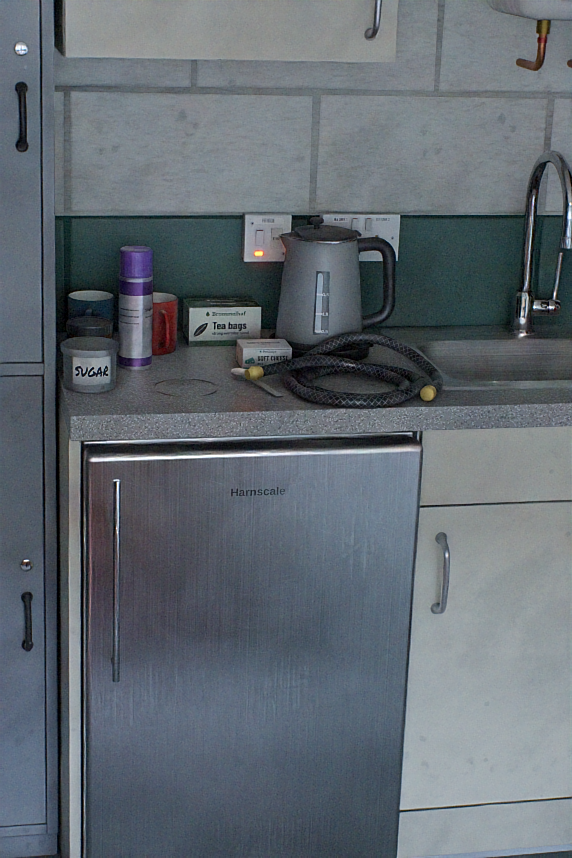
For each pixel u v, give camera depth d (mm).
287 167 3042
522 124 3108
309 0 2656
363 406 2645
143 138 2971
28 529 2829
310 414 2635
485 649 2877
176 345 2985
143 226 3019
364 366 2816
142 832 2801
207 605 2699
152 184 3000
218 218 3045
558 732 2959
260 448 2645
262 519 2673
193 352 2943
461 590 2832
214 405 2638
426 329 3152
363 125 3046
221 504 2650
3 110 2610
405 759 2911
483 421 2700
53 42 2595
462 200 3128
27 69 2599
